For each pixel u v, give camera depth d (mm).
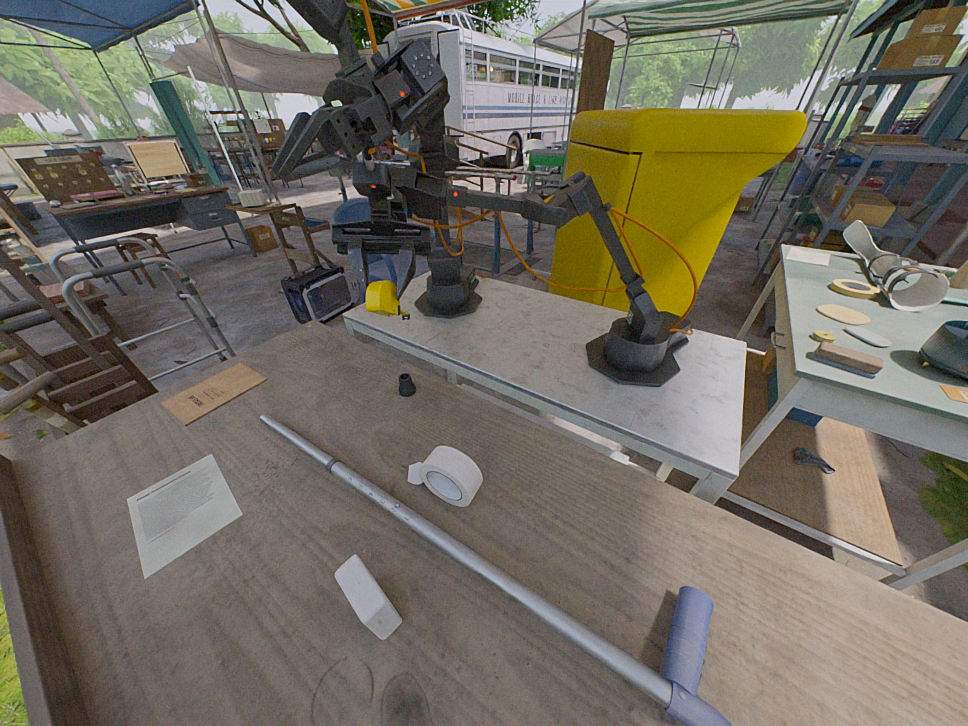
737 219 4852
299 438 588
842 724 320
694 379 711
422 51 363
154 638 385
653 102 18133
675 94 19477
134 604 413
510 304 1009
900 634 374
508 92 8438
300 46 10099
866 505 1136
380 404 698
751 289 2938
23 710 889
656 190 1317
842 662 356
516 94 8729
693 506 504
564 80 10612
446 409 682
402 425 649
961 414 695
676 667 323
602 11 4446
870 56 16621
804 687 342
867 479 1216
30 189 8226
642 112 1150
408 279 508
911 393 750
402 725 327
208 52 6543
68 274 2355
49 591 425
